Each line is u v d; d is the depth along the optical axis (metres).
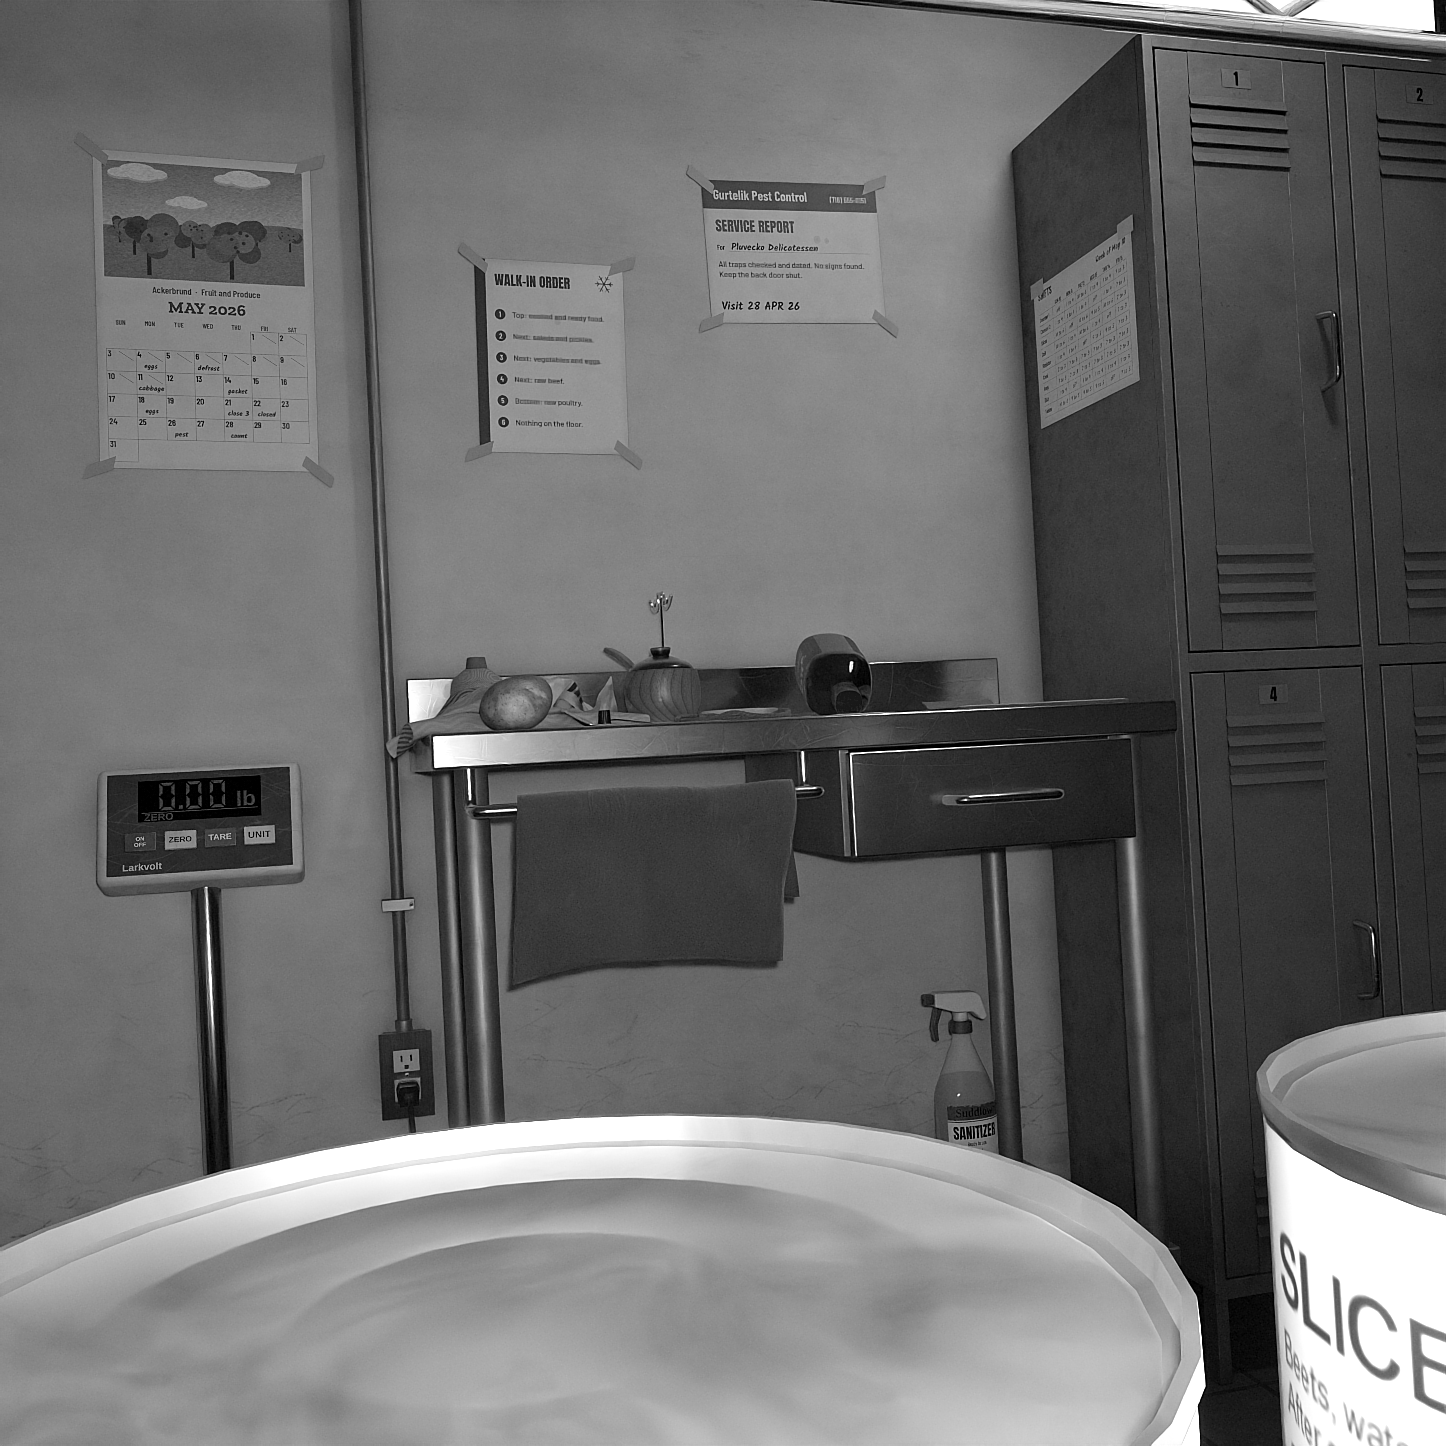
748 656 2.111
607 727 1.545
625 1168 0.229
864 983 2.142
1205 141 1.901
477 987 1.531
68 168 1.885
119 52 1.907
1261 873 1.891
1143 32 0.320
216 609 1.916
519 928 1.450
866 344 2.178
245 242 1.941
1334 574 1.937
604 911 1.472
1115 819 1.699
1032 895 2.220
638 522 2.074
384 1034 1.909
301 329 1.956
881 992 2.149
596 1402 0.145
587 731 1.538
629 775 2.058
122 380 1.893
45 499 1.864
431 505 1.996
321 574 1.953
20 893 1.840
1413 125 1.997
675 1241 0.193
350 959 1.946
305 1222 0.210
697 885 1.504
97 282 1.889
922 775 1.636
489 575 2.014
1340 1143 0.209
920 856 2.173
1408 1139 0.223
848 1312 0.166
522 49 2.052
